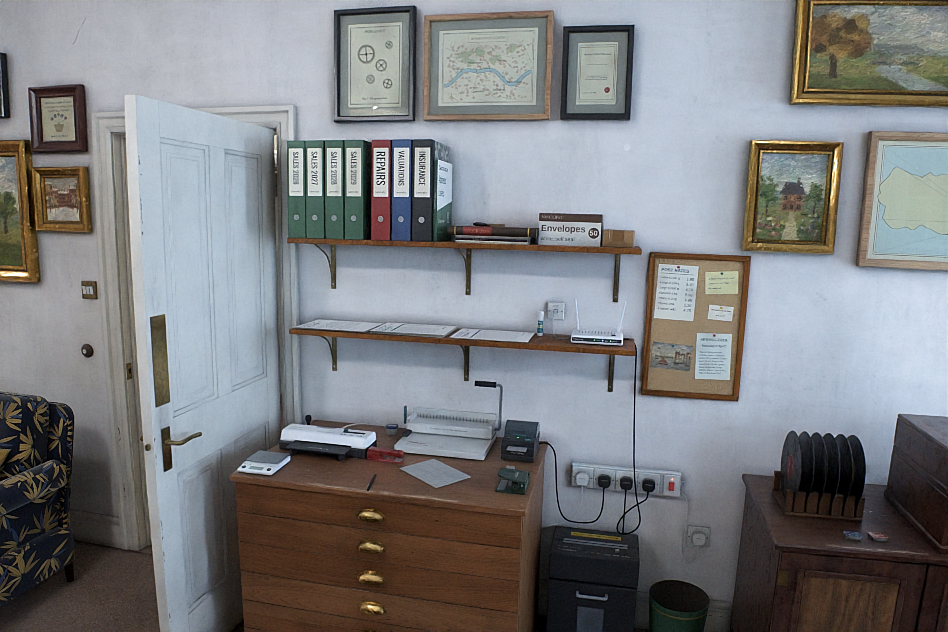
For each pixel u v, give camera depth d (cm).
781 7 223.9
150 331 203.3
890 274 229.8
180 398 221.3
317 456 240.1
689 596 255.1
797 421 244.6
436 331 251.2
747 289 239.7
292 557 221.4
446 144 256.5
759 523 222.9
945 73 214.5
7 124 298.8
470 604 209.9
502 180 254.1
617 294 251.2
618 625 244.5
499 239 234.7
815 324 237.9
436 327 260.3
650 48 235.3
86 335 306.9
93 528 322.1
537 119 245.0
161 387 209.5
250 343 263.4
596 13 237.3
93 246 298.4
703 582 261.9
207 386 236.5
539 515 257.4
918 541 193.2
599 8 236.8
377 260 269.9
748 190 232.0
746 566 237.5
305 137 268.3
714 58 231.3
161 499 212.2
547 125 247.3
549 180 250.3
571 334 257.7
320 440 242.9
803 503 210.3
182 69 275.3
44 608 266.4
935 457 192.8
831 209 227.7
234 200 246.1
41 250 305.2
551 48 239.1
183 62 274.7
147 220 198.9
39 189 296.2
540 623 271.2
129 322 305.4
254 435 270.9
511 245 232.1
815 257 234.4
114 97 284.3
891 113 221.7
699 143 236.9
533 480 223.1
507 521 202.6
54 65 288.5
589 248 226.6
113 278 296.5
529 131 249.0
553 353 260.4
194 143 219.6
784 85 227.7
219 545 248.7
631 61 234.0
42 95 288.4
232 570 256.4
